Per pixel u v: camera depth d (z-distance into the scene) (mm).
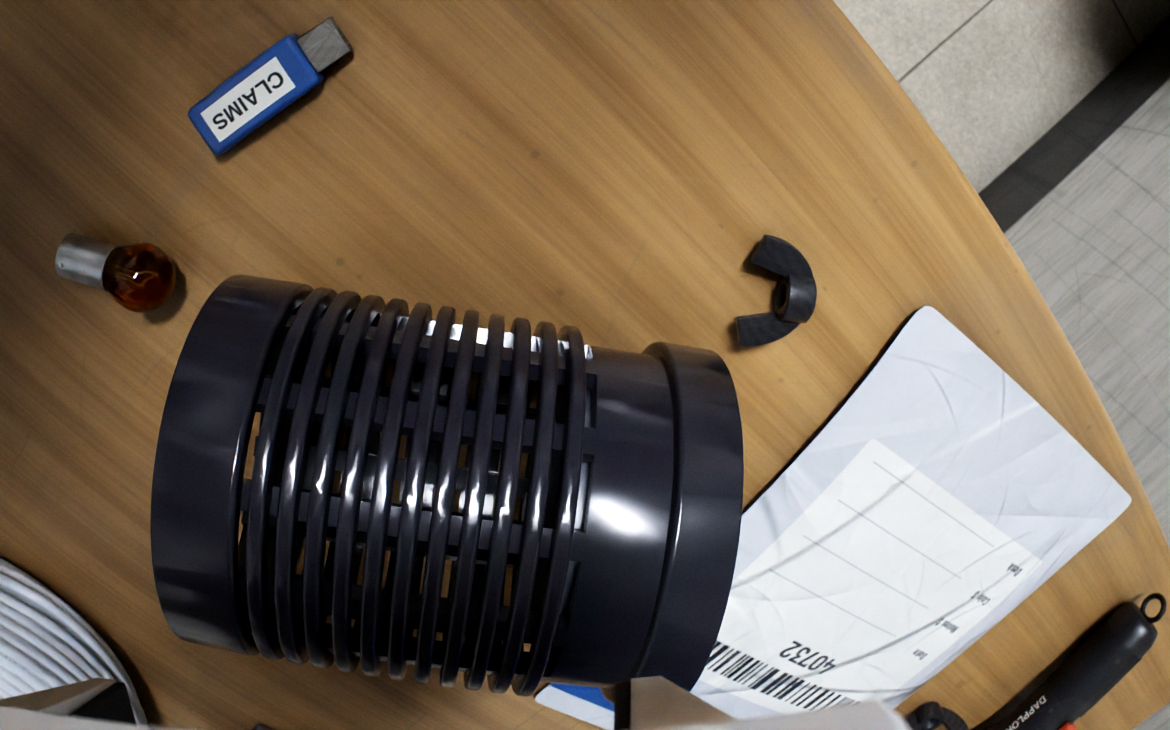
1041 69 934
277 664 352
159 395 281
